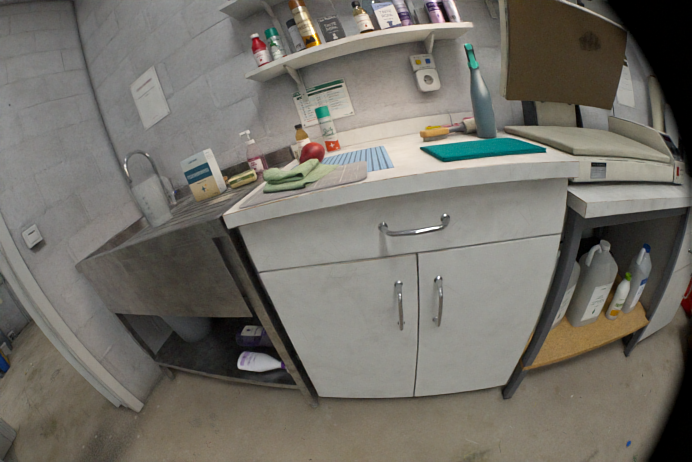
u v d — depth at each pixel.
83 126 0.992
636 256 0.319
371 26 0.518
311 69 0.778
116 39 0.788
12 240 0.647
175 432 1.003
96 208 1.125
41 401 1.354
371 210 0.459
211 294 0.688
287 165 0.884
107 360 1.073
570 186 0.295
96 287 0.954
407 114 0.779
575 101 0.320
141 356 1.293
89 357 0.967
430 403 0.791
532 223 0.351
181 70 0.876
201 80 0.893
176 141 1.101
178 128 1.056
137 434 1.011
